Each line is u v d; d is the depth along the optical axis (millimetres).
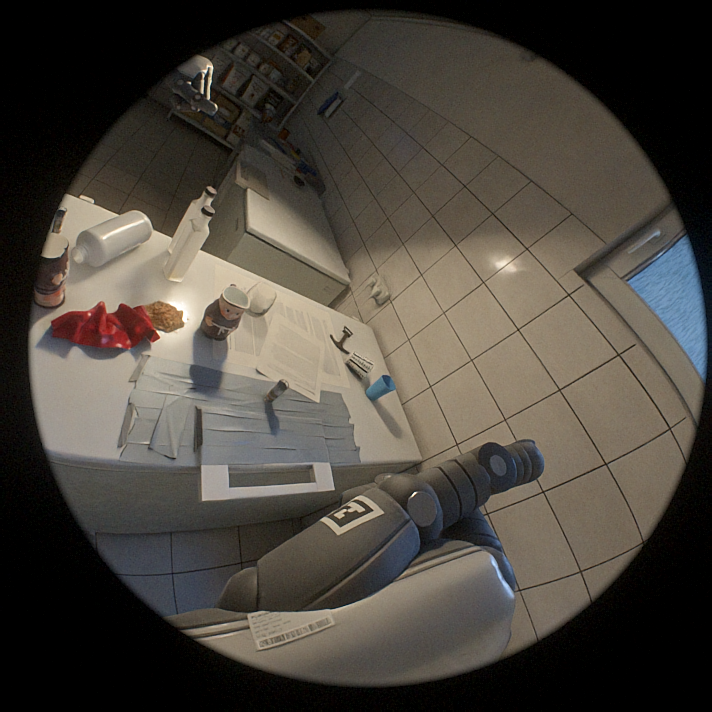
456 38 1691
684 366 696
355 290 1692
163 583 926
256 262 1382
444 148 1492
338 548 88
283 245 1350
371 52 2516
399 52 2145
